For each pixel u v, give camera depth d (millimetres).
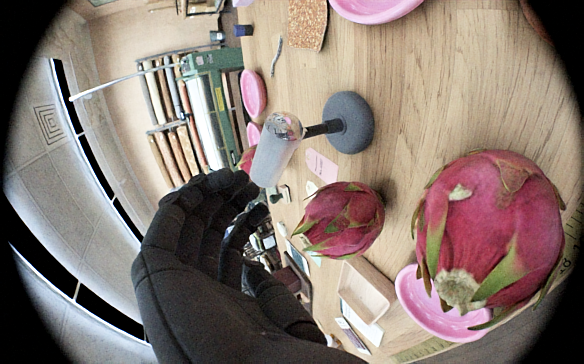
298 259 613
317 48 204
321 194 190
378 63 156
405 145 167
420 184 166
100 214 1907
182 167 4009
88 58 1951
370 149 211
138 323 1571
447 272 54
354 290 351
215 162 2831
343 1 133
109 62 2314
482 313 109
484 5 58
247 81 441
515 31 51
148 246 60
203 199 101
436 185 79
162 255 55
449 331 139
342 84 209
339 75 207
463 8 71
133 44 2442
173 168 3883
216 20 3108
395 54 137
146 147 3514
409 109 149
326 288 507
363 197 174
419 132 149
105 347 895
